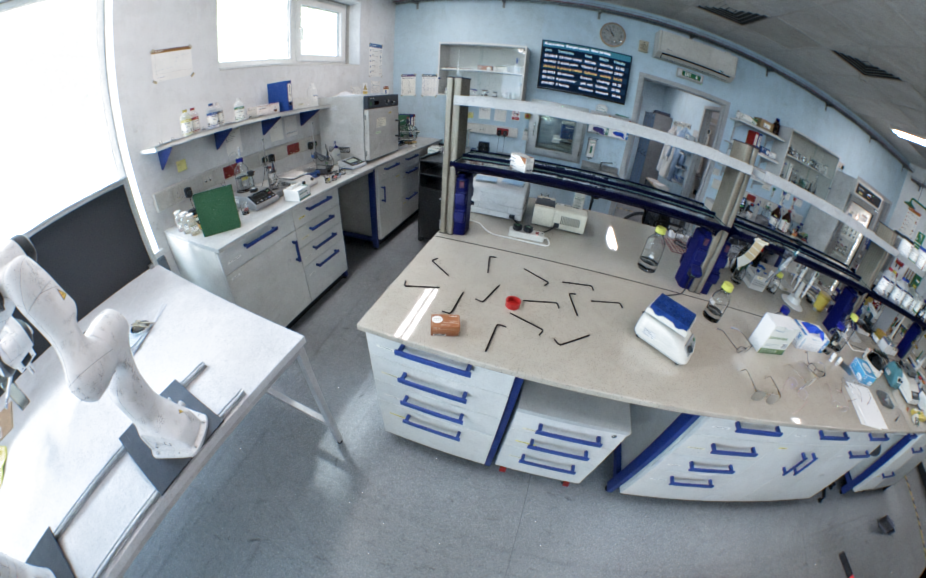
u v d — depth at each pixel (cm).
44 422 42.3
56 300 30.1
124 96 92.4
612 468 137.7
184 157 148.0
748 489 89.9
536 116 318.6
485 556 103.3
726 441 78.3
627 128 91.9
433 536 110.6
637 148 598.5
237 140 185.4
